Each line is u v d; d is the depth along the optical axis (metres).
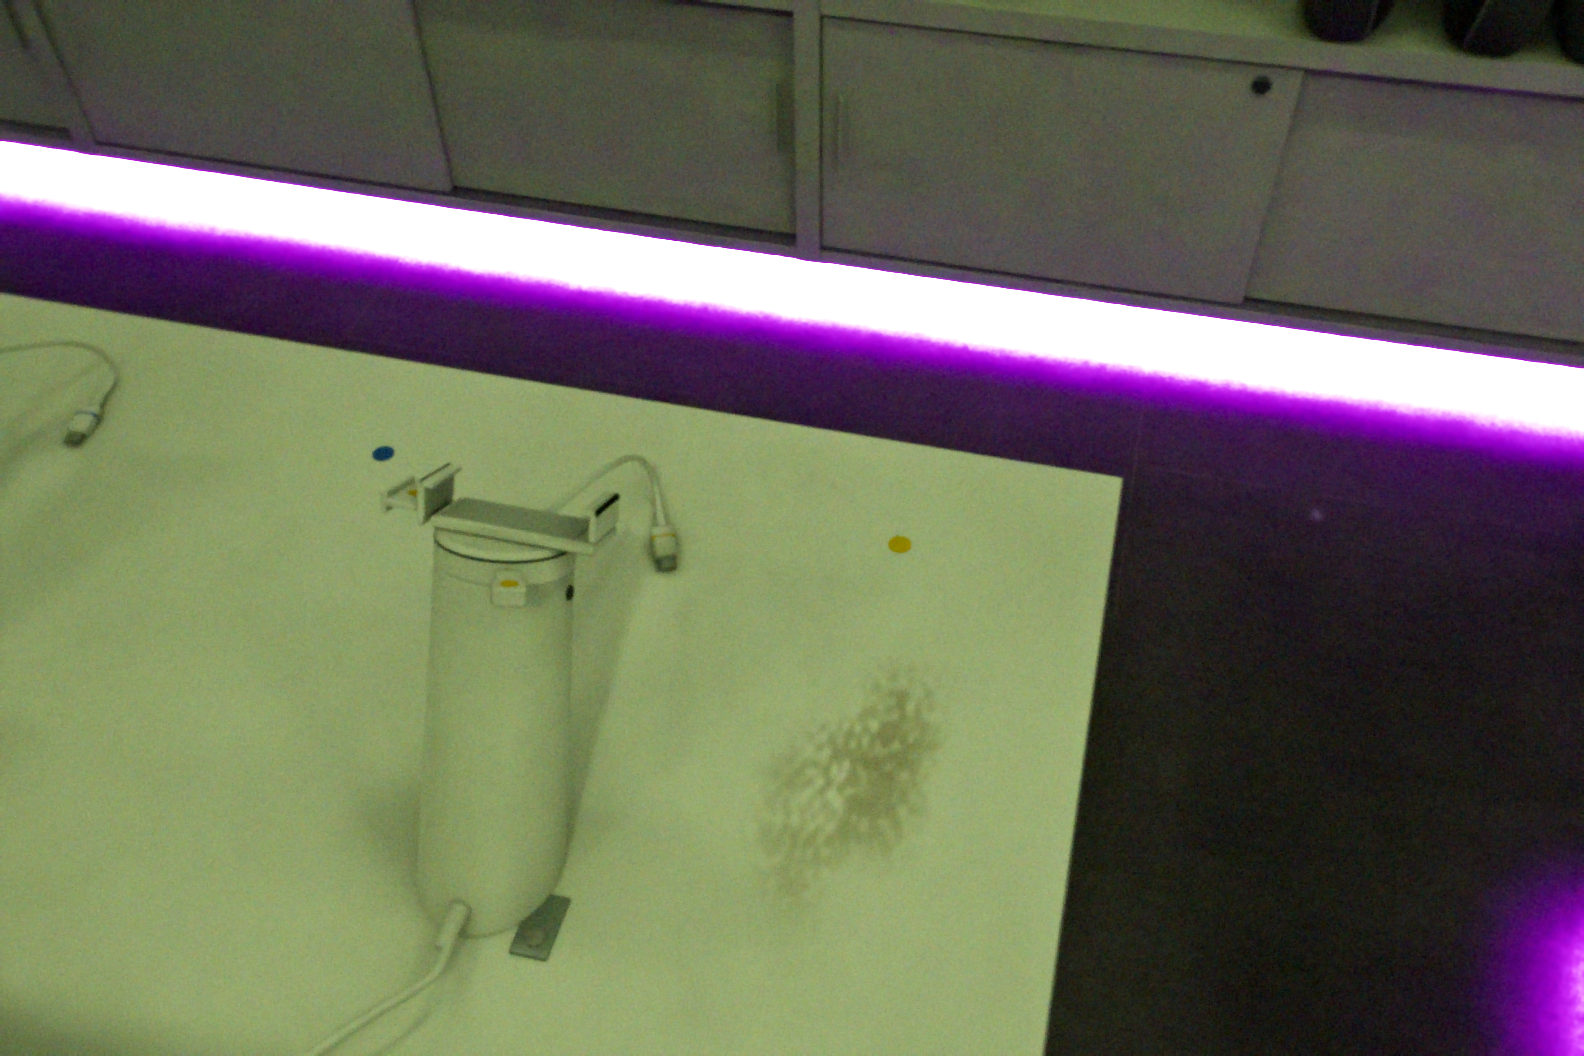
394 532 0.736
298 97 2.255
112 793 0.631
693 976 0.571
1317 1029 1.485
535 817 0.574
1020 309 2.274
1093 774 1.696
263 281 2.355
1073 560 0.719
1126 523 1.972
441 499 0.559
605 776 0.635
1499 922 1.566
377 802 0.627
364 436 0.785
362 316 2.292
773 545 0.728
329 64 2.196
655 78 2.096
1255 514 1.982
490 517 0.550
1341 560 1.923
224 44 2.217
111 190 2.533
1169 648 1.823
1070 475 0.761
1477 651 1.817
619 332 2.260
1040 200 2.062
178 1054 0.552
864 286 2.316
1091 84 1.918
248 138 2.339
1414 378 2.171
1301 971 1.528
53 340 0.762
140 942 0.583
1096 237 2.083
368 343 2.246
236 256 2.401
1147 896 1.588
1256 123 1.901
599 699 0.663
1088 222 2.069
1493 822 1.650
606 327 2.269
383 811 0.624
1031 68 1.922
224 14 2.178
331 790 0.631
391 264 2.384
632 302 2.312
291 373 0.821
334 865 0.606
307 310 2.303
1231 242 2.036
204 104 2.311
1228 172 1.961
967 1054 0.549
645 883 0.599
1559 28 1.815
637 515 0.743
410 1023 0.559
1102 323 2.255
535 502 0.750
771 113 2.090
